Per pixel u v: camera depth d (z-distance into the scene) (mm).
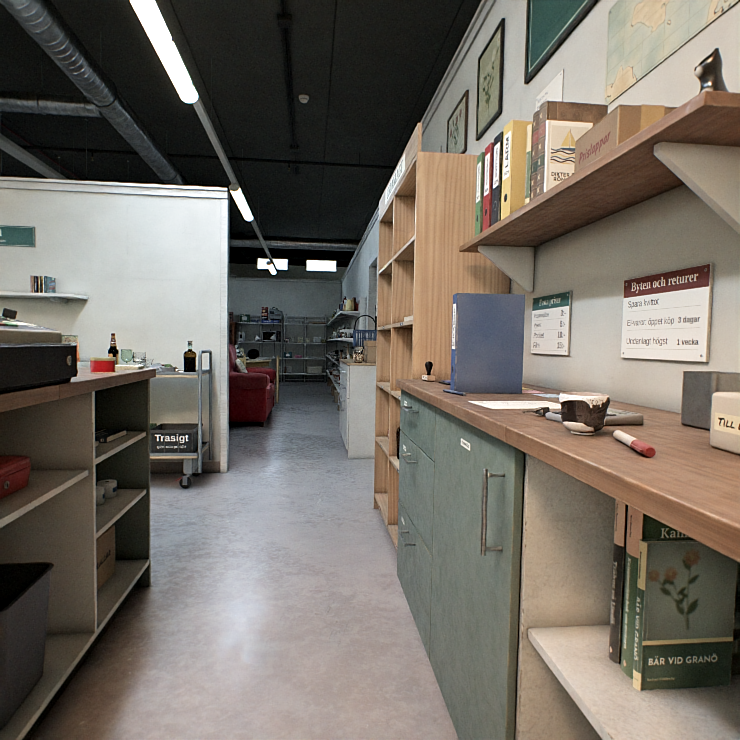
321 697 1567
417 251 2128
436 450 1523
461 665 1253
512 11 2197
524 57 2067
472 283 2161
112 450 1830
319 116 5827
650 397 1280
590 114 1376
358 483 3961
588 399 829
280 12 3970
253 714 1491
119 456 2200
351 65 4743
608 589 967
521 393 1565
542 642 908
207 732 1419
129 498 2079
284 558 2567
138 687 1597
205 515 3175
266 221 10981
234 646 1820
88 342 4039
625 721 720
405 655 1786
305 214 10317
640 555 781
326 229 11652
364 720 1475
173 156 6670
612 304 1445
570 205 1360
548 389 1747
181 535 2844
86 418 1633
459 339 1550
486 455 1095
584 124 1362
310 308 13801
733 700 767
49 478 1518
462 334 1549
